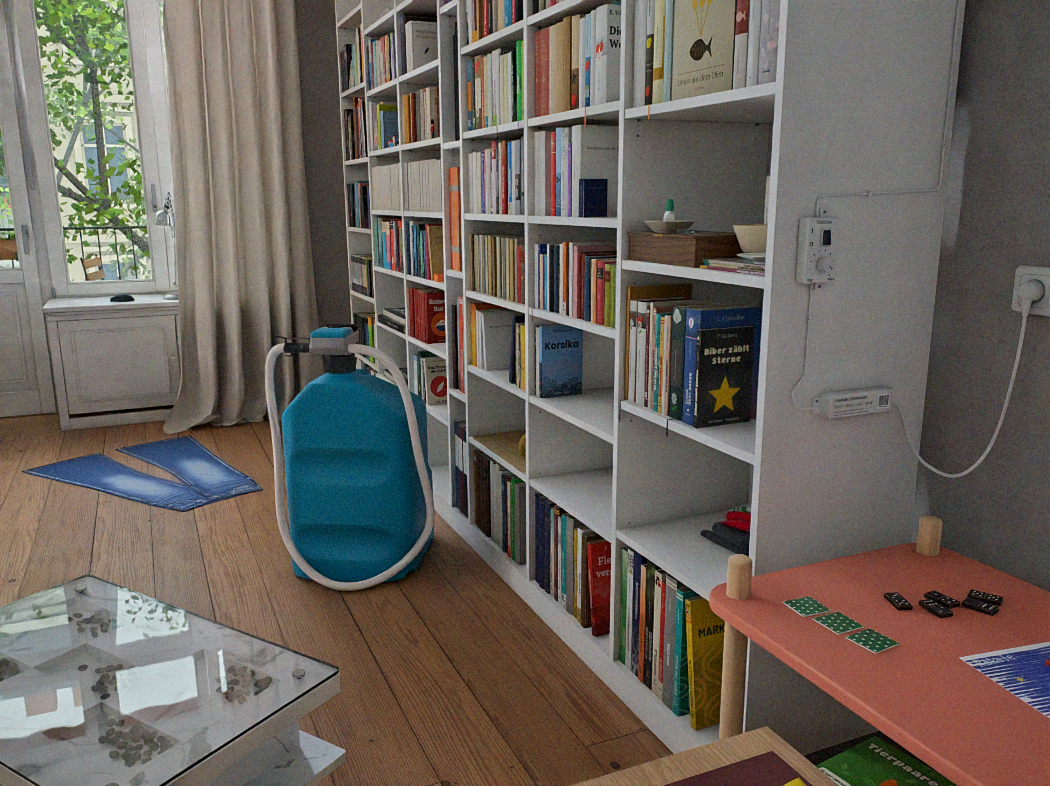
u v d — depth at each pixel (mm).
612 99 1963
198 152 4479
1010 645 1243
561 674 2255
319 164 4947
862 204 1521
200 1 4403
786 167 1439
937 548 1551
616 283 1956
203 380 4718
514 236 2642
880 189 1530
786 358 1523
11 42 4598
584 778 1851
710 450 2141
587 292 2123
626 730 2016
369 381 2712
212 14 4401
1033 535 1539
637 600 2043
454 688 2194
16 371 4927
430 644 2411
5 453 4263
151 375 4803
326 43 4828
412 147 3258
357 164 4227
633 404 1957
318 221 5010
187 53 4385
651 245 1839
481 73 2613
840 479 1637
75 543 3137
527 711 2094
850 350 1580
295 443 2712
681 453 2107
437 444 3717
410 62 3213
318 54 4823
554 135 2212
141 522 3338
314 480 2729
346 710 2102
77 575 2869
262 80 4563
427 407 3410
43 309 4498
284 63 4587
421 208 3260
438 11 2849
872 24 1450
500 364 2840
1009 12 1484
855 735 1806
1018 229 1508
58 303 4681
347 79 4108
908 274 1599
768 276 1481
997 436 1585
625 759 1912
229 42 4496
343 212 5057
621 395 2003
